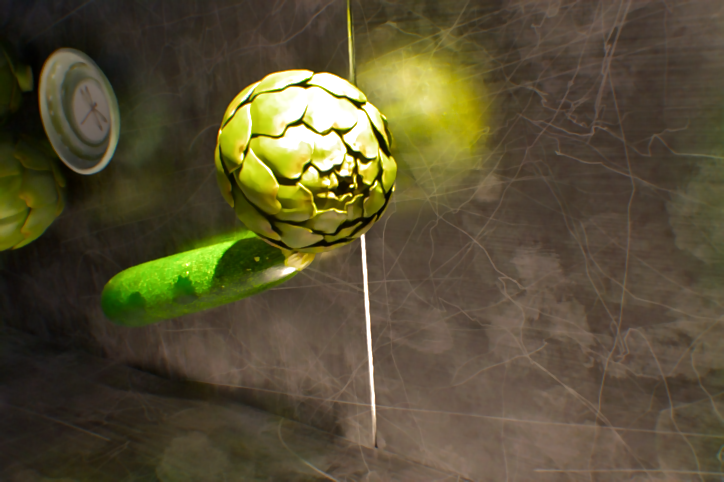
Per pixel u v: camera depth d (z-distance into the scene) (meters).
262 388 0.487
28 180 0.502
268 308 0.461
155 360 0.558
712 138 0.277
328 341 0.436
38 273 0.633
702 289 0.295
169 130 0.471
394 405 0.417
